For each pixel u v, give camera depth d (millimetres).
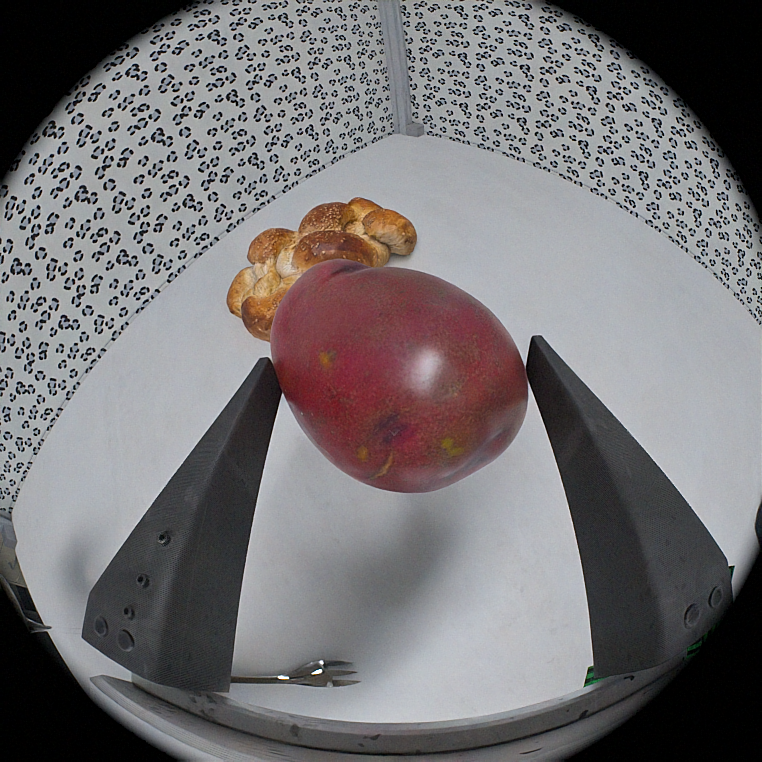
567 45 217
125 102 188
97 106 160
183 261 414
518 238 376
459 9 254
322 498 256
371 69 417
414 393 78
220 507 66
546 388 86
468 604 204
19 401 257
